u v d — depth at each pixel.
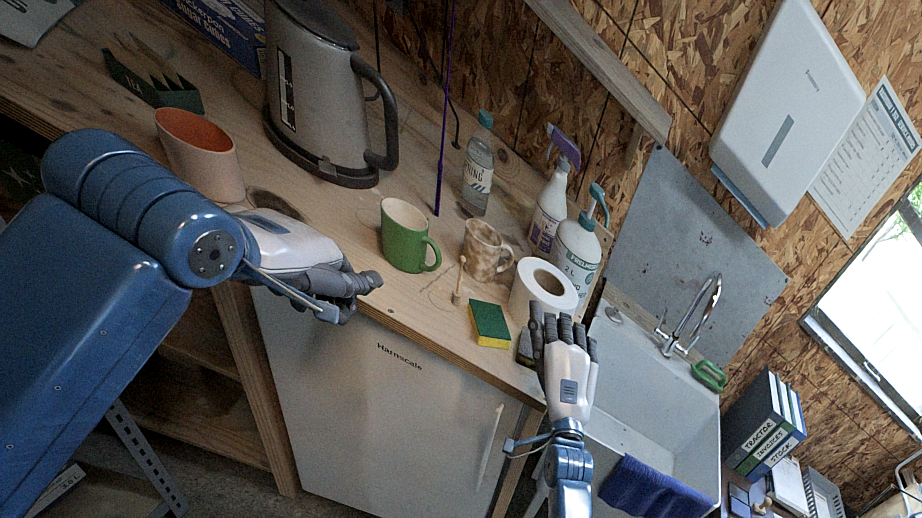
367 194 0.825
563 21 0.818
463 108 1.044
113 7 0.661
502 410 0.941
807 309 1.443
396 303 0.754
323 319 0.420
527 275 0.881
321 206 0.744
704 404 1.476
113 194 0.306
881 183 1.155
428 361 0.845
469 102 1.049
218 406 1.094
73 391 0.319
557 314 0.915
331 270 0.509
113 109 0.593
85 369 0.319
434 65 0.955
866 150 1.099
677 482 1.107
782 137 0.988
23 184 0.750
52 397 0.309
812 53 0.880
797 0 0.824
